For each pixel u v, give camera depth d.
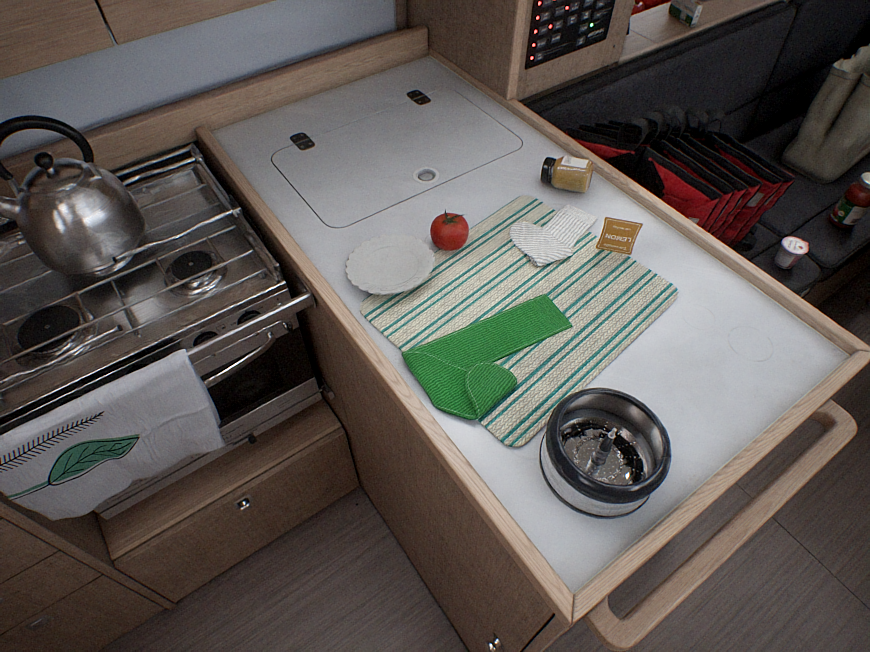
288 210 1.042
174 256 1.037
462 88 1.303
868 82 1.549
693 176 1.057
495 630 0.979
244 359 0.995
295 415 1.377
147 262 0.979
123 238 0.960
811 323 0.867
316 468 1.391
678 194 1.089
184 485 1.267
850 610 1.435
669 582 0.706
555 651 1.386
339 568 1.508
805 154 1.772
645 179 1.096
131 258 1.035
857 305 2.068
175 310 0.912
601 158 1.122
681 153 1.066
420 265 0.922
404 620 1.430
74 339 0.906
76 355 0.857
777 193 1.233
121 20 0.908
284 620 1.430
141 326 0.893
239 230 1.080
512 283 0.922
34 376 0.836
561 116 1.321
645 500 0.695
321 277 0.912
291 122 1.220
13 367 0.887
